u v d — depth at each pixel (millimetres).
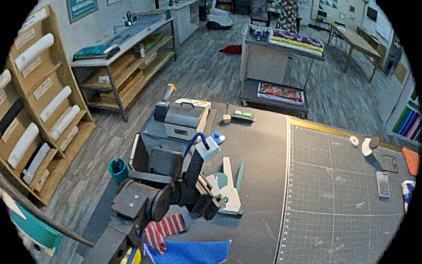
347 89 2846
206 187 425
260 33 1760
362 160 771
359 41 2977
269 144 868
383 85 3168
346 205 626
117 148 2042
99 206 663
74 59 1816
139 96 2669
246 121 955
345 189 679
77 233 1340
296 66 3270
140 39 2094
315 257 506
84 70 2177
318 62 3489
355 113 2400
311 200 668
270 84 2549
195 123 823
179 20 3392
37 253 1049
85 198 1607
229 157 827
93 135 2182
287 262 513
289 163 794
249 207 673
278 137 895
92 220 618
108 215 641
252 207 672
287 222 619
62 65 1586
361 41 3035
